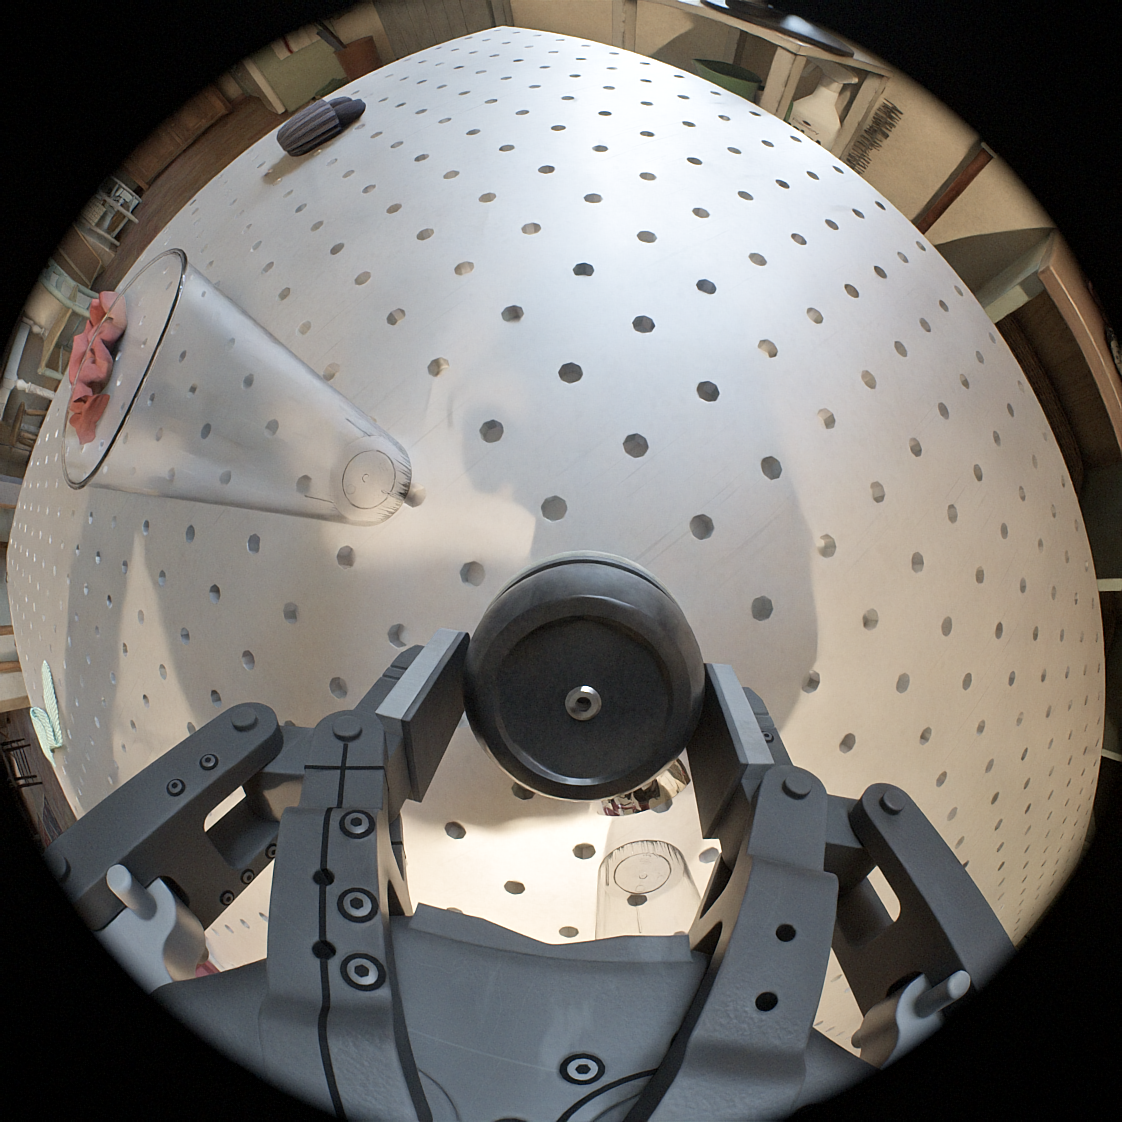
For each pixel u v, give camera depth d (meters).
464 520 0.206
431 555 0.206
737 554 0.199
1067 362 0.253
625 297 0.205
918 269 0.196
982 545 0.189
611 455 0.203
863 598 0.194
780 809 0.051
